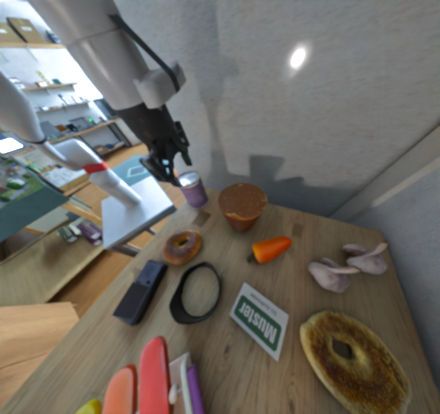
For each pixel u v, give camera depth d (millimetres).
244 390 155
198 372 170
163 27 275
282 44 224
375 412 119
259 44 235
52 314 805
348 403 126
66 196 858
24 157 2270
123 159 3198
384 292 193
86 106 3099
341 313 170
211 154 506
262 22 215
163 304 230
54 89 2637
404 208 239
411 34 171
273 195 532
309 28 200
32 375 194
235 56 261
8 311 687
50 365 199
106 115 3370
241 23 226
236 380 160
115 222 555
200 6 231
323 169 360
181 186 279
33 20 2250
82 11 92
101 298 254
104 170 458
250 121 346
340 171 344
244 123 357
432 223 193
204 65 295
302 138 323
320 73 230
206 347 184
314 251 249
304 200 479
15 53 2195
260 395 150
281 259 249
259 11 208
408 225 224
